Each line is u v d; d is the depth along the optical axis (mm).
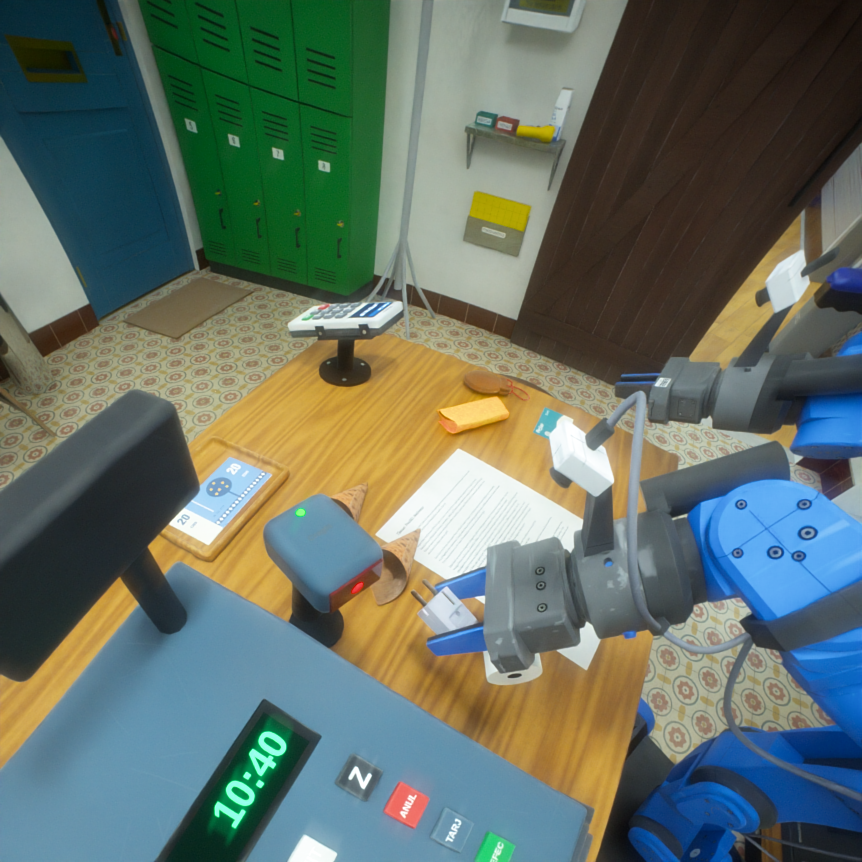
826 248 3703
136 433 167
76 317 2302
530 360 2530
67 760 226
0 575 136
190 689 255
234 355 2321
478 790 273
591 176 1801
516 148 1895
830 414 417
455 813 261
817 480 2238
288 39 1777
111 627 464
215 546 509
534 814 277
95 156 2110
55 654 442
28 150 1912
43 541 146
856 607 201
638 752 1214
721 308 1918
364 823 247
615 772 427
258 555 527
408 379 729
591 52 1648
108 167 2170
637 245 1895
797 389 413
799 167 1587
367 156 2051
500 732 443
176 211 2560
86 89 2011
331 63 1753
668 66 1561
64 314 2246
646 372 2296
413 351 778
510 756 431
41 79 1891
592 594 299
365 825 247
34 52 1895
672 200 1745
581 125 1761
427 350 784
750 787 678
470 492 603
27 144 1905
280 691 264
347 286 2526
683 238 1808
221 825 224
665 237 1831
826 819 612
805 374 404
